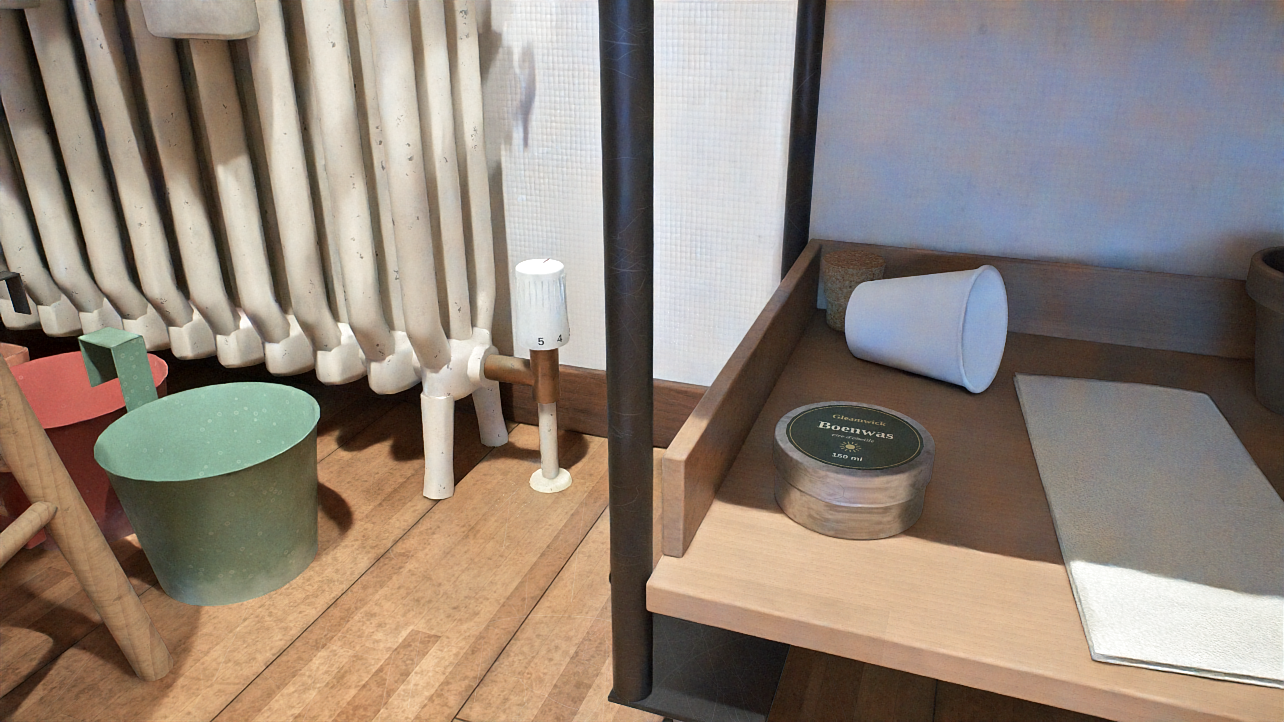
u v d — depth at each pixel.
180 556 0.701
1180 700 0.382
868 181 0.793
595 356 0.958
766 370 0.616
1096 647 0.403
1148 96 0.698
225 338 0.906
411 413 1.031
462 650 0.683
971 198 0.770
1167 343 0.713
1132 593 0.436
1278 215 0.699
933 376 0.647
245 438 0.819
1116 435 0.580
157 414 0.774
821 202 0.814
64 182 0.972
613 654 0.486
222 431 0.812
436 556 0.789
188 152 0.822
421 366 0.837
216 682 0.653
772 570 0.463
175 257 1.106
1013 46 0.715
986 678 0.408
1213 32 0.668
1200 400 0.626
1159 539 0.477
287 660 0.673
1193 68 0.681
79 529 0.585
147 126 1.041
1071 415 0.602
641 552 0.452
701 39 0.794
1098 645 0.404
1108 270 0.708
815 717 0.623
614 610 0.471
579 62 0.839
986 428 0.600
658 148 0.846
